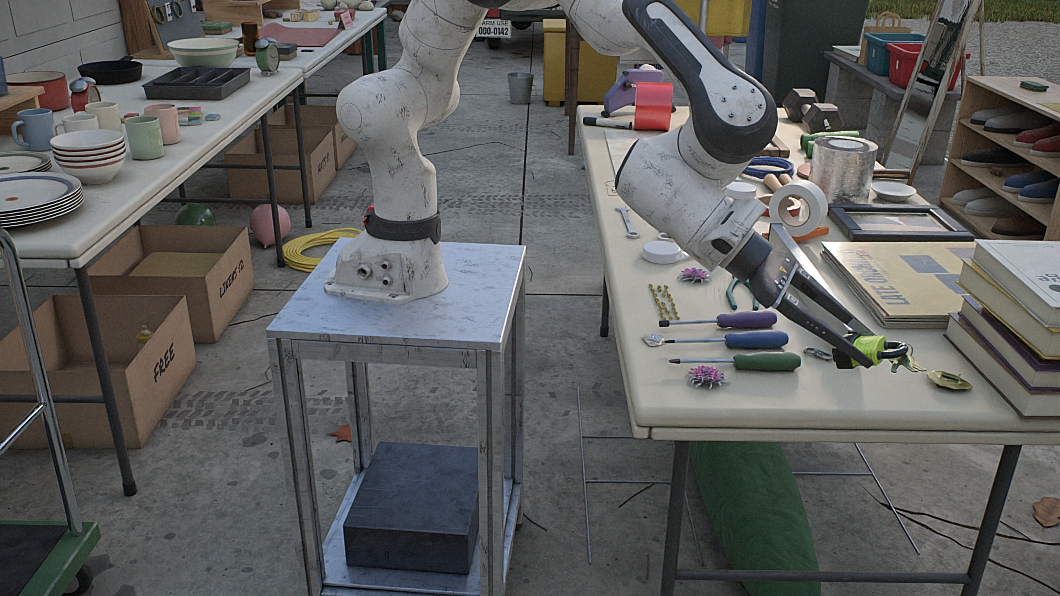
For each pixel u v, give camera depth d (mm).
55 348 2640
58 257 1672
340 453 2316
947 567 1955
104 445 2314
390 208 1488
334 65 7326
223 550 1973
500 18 7375
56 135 2199
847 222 1774
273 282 3307
